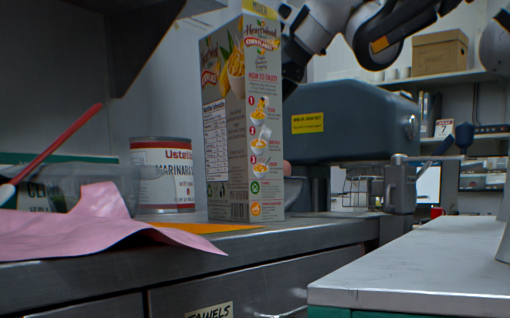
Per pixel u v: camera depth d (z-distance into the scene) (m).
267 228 0.758
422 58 3.198
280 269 0.744
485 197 3.423
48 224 0.623
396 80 3.290
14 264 0.417
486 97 3.297
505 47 0.967
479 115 3.341
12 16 1.106
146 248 0.530
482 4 3.186
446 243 0.657
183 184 1.282
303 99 1.481
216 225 0.820
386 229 1.005
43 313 0.445
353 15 1.029
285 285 0.760
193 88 1.571
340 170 3.961
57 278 0.450
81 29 1.243
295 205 1.603
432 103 3.327
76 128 0.938
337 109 1.429
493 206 3.407
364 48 0.993
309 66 3.920
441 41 3.115
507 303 0.337
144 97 1.421
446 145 0.969
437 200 3.428
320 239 0.828
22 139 1.154
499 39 0.966
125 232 0.483
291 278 0.772
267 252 0.709
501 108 3.262
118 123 1.360
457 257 0.524
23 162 0.993
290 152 1.540
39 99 1.176
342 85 1.407
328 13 1.007
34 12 1.144
